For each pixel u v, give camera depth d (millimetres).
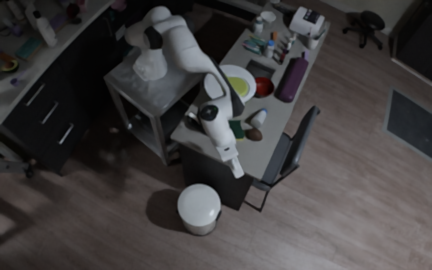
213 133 985
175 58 959
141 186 2045
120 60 1992
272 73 1643
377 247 2168
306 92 2548
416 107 2758
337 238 2143
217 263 1955
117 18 1778
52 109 1477
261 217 2108
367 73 2784
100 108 2061
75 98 1695
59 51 1311
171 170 2118
